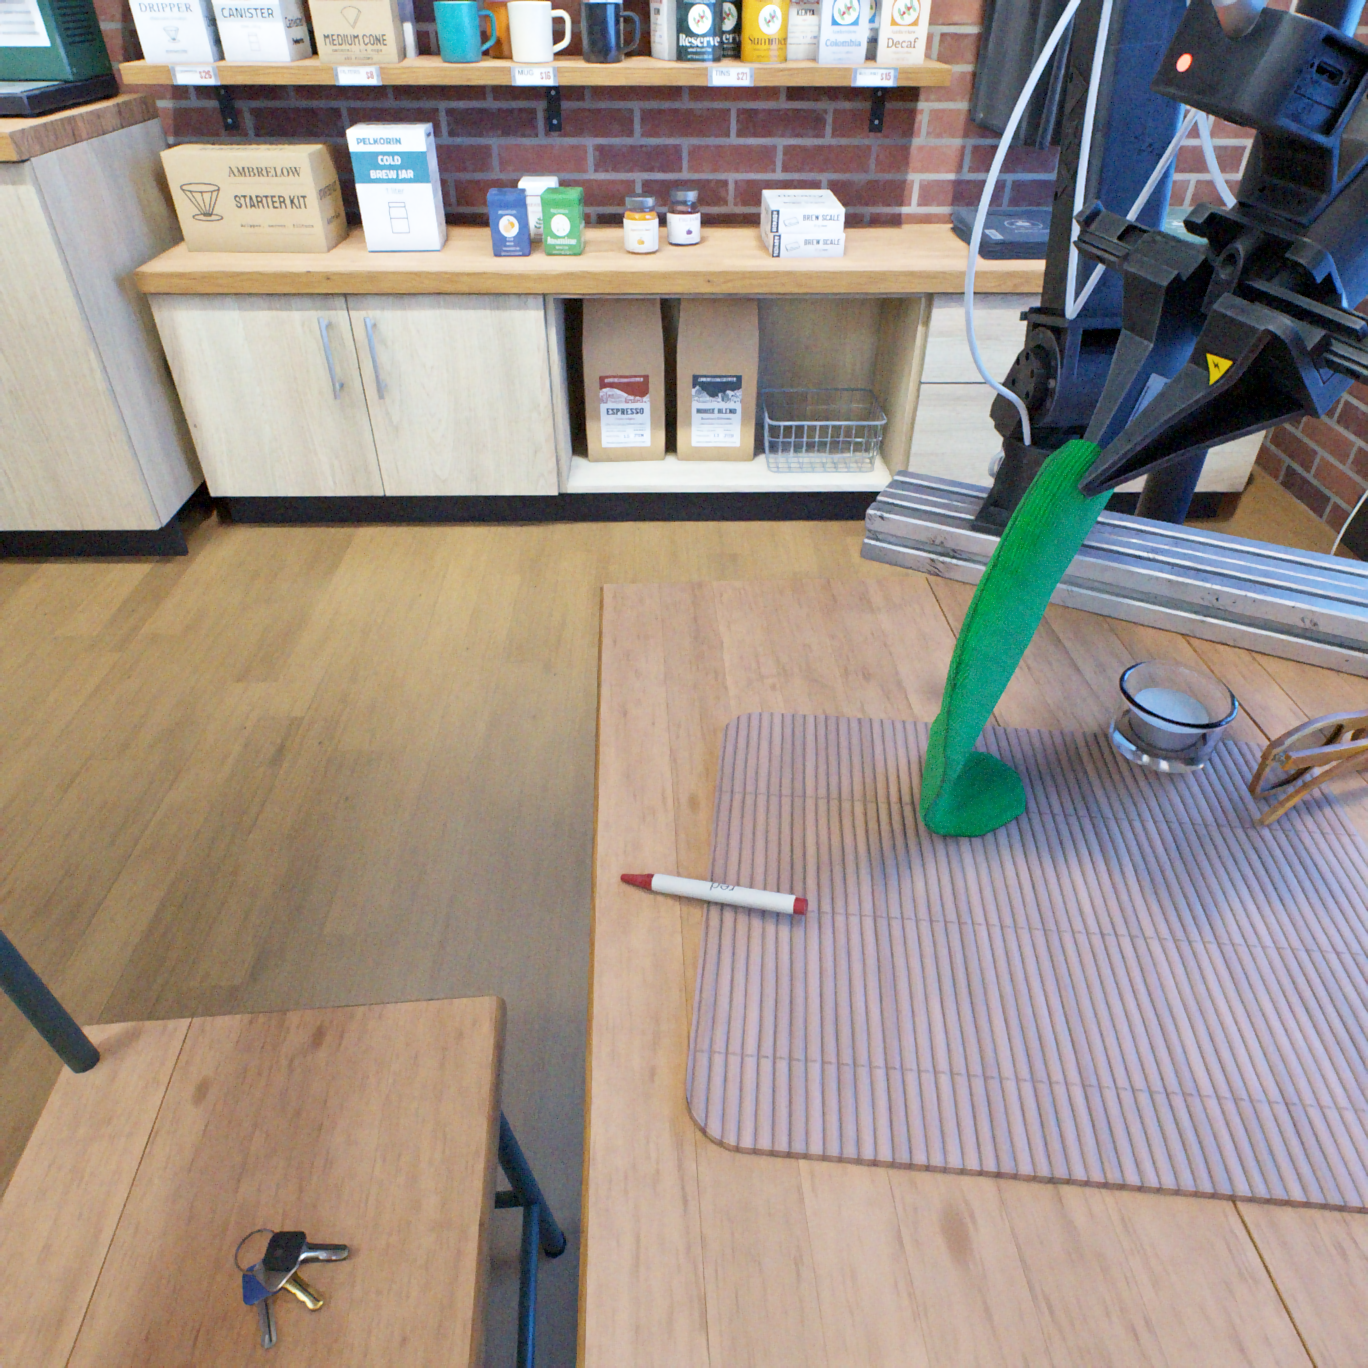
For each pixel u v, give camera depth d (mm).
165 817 1535
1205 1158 356
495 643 1927
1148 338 362
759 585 689
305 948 1334
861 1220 343
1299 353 323
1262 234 332
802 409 2516
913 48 1896
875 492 2315
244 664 1867
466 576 2135
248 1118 667
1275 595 604
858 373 2462
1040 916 446
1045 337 586
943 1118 368
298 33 1916
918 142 2162
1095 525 678
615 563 2183
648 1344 312
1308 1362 309
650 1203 347
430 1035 719
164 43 1848
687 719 567
